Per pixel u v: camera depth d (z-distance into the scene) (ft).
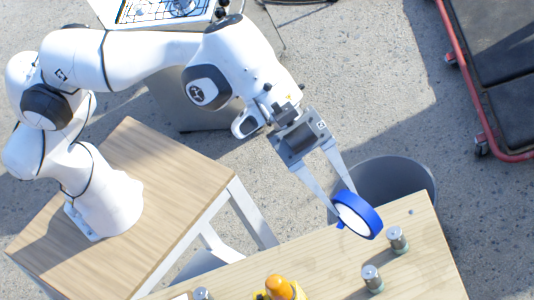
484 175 10.511
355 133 11.402
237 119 5.781
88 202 8.127
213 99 5.752
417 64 11.689
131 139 8.973
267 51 5.637
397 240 7.014
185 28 10.734
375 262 7.176
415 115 11.267
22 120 7.228
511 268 9.795
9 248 8.699
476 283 9.826
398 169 9.963
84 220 8.416
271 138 5.739
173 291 7.614
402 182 10.088
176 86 11.557
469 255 10.028
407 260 7.099
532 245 9.863
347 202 5.817
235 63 5.594
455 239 10.186
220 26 5.588
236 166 11.703
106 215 8.248
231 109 11.707
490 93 10.628
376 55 11.980
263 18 11.859
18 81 6.808
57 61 6.251
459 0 11.580
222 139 12.019
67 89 6.499
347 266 7.234
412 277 7.008
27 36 14.404
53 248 8.532
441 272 6.955
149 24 10.828
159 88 11.646
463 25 11.340
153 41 6.231
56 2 14.639
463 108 11.103
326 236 7.443
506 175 10.422
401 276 7.041
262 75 5.619
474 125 10.922
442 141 10.939
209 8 10.657
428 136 11.040
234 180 8.410
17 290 11.716
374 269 6.913
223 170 8.407
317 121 5.746
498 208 10.228
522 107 10.385
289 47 12.538
